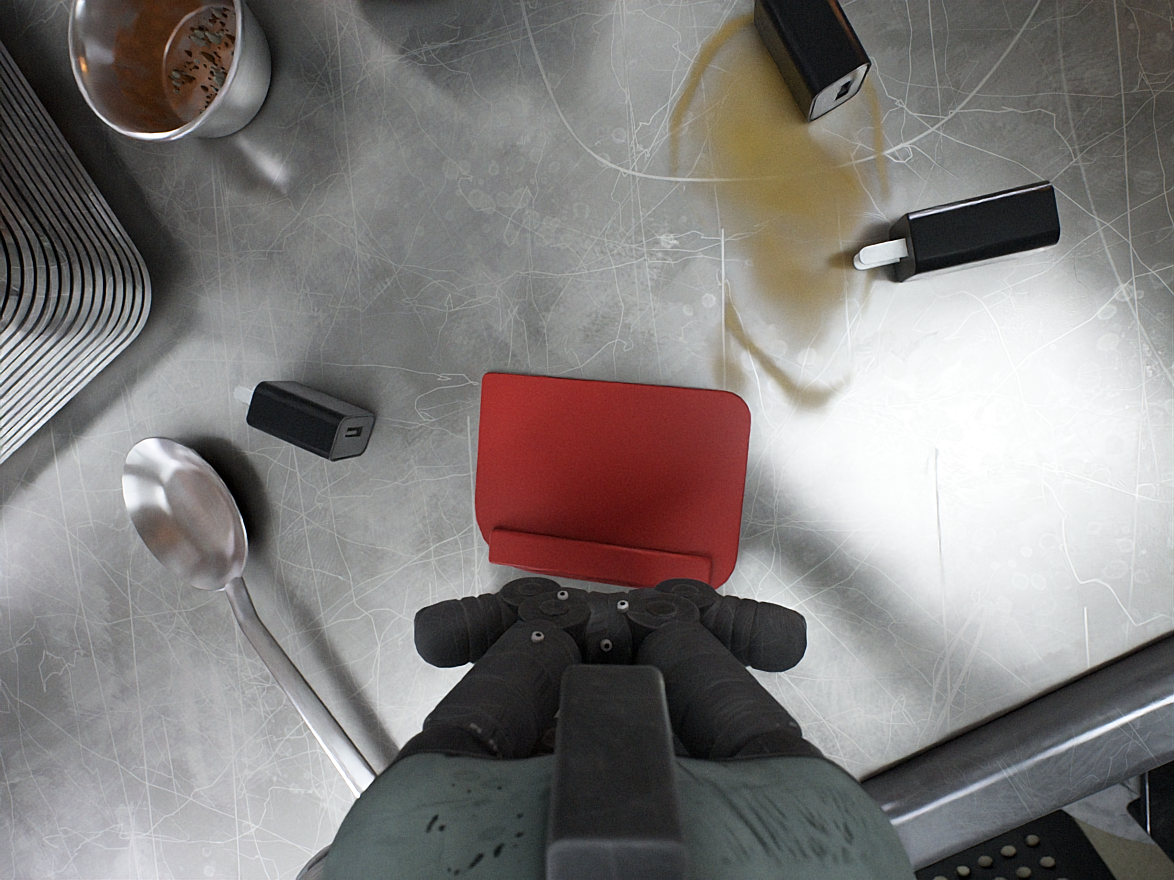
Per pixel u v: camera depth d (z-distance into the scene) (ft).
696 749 0.421
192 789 1.225
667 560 0.958
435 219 1.024
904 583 0.918
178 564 1.148
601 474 0.986
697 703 0.434
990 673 0.903
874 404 0.906
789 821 0.314
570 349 0.994
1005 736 0.869
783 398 0.932
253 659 1.170
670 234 0.947
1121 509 0.851
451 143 1.008
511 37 0.974
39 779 1.308
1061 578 0.874
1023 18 0.829
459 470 1.051
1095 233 0.832
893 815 0.881
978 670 0.906
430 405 1.053
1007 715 0.902
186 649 1.201
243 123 1.061
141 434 1.182
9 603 1.286
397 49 1.014
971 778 0.856
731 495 0.946
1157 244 0.818
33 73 1.167
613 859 0.225
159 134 0.973
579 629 0.519
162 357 1.158
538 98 0.973
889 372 0.899
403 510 1.079
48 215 0.960
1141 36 0.803
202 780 1.218
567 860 0.226
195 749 1.216
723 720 0.412
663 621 0.517
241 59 0.937
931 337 0.883
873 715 0.942
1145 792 2.995
